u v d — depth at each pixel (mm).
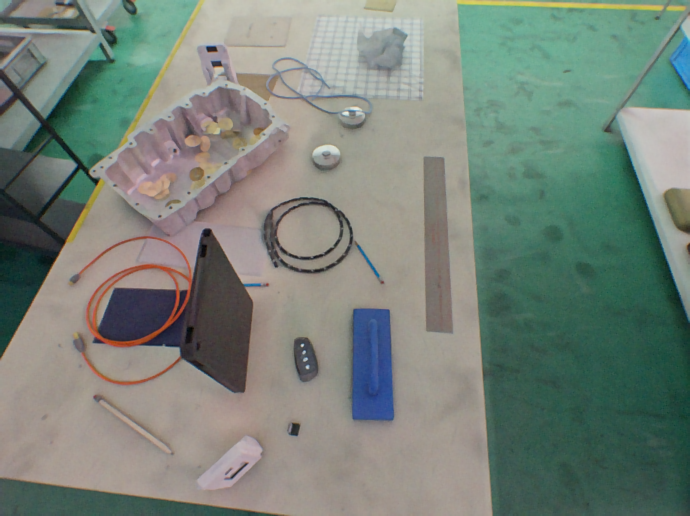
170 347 734
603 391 1479
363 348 705
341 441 646
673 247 1629
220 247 588
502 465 1362
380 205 892
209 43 1011
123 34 2790
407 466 625
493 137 2176
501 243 1823
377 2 1332
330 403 676
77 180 2090
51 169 1542
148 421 669
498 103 2318
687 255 1609
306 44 1220
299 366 696
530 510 1294
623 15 2756
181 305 776
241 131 993
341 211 878
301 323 752
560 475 1343
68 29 2841
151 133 885
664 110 2051
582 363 1534
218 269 572
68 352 734
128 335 747
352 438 647
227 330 602
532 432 1413
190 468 631
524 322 1625
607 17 2748
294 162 967
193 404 681
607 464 1356
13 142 1963
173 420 669
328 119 1043
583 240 1821
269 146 937
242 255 832
